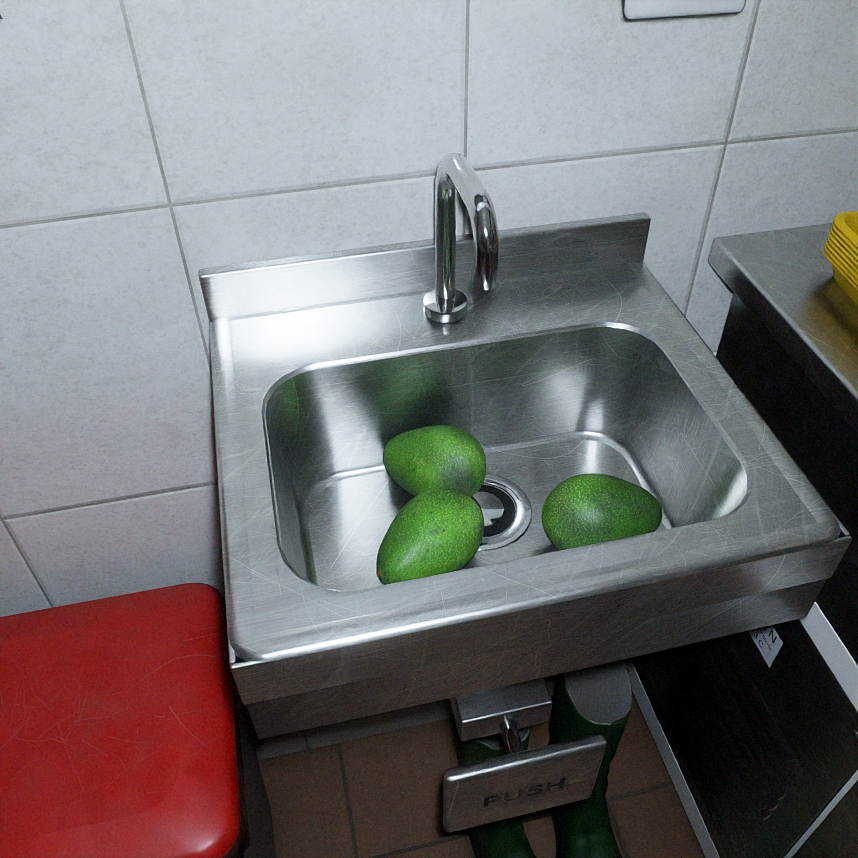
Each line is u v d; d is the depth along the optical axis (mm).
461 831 1260
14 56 568
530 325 728
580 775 754
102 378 768
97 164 633
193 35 587
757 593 575
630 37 663
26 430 788
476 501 737
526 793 753
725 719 976
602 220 767
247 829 809
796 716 830
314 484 752
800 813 851
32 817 732
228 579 530
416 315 740
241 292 723
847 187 819
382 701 558
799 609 612
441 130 681
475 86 662
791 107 742
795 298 727
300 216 704
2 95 583
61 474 835
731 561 540
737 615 594
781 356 758
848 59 721
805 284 744
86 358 750
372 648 507
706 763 1050
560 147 717
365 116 658
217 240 701
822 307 717
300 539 687
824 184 810
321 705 543
